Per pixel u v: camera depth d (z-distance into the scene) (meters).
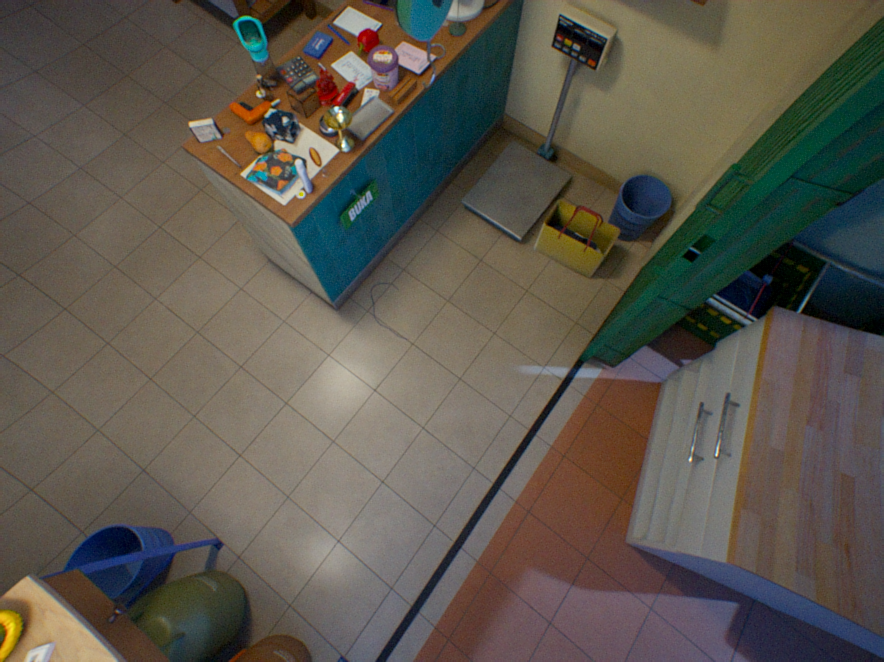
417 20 0.978
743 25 1.766
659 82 2.084
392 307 2.497
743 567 1.261
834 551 1.280
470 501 2.181
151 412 2.311
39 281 2.534
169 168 2.775
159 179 2.750
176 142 2.835
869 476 1.341
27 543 2.136
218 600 1.765
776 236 1.215
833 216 2.096
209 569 2.089
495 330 2.456
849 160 0.990
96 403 2.325
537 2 2.152
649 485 2.080
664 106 2.154
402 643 2.000
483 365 2.393
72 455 2.247
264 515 2.160
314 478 2.212
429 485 2.202
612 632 2.019
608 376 2.378
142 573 1.885
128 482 2.207
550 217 2.511
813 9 1.660
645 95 2.169
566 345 2.431
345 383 2.359
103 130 2.855
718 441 1.478
